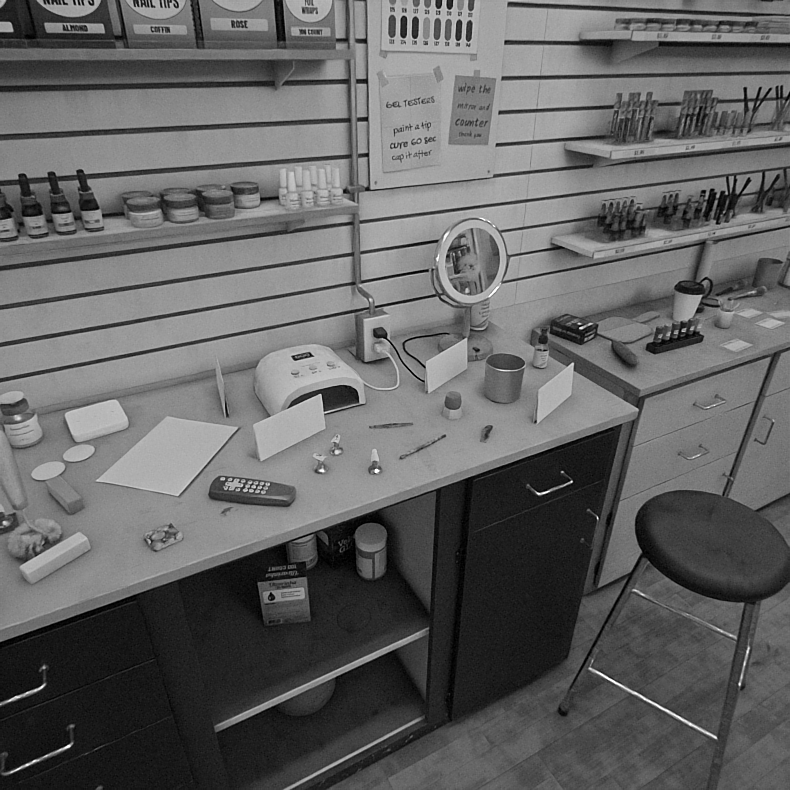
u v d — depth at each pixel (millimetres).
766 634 1890
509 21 1414
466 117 1460
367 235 1489
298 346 1399
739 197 1959
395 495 1084
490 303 1782
